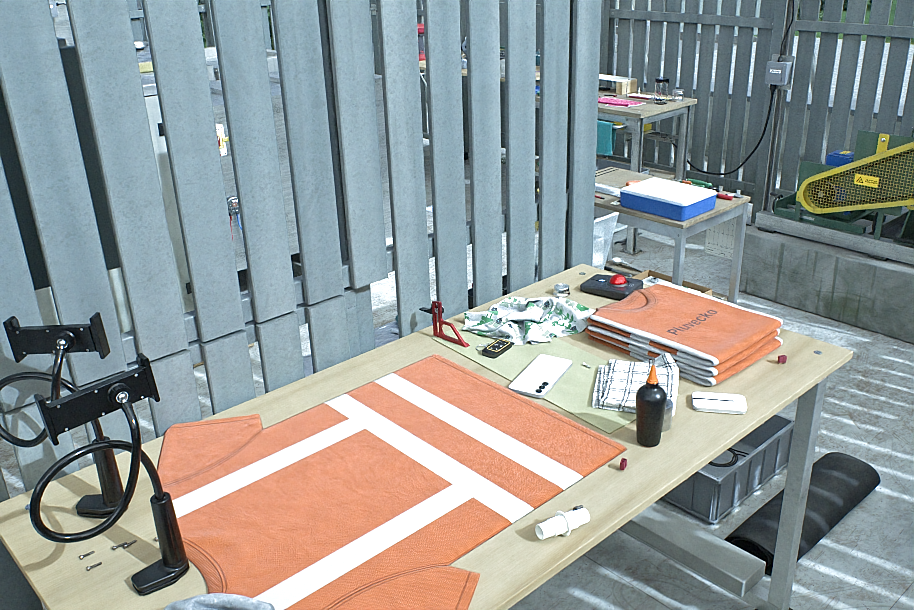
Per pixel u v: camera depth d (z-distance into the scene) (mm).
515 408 1664
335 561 1279
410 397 1715
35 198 1360
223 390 1703
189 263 1577
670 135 5077
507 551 1295
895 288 3569
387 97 1774
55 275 1415
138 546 1330
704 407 1635
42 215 1374
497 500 1402
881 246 3641
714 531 2537
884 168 3537
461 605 1188
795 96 4664
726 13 4816
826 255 3751
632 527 2366
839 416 3092
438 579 1237
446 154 1928
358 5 1662
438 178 1933
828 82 4509
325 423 1635
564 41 2085
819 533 2443
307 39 1608
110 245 1576
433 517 1367
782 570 2069
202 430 1625
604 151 4462
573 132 2214
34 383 1442
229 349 1685
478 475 1467
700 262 4498
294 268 4266
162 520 1215
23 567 1294
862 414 3100
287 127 1639
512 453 1524
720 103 5011
